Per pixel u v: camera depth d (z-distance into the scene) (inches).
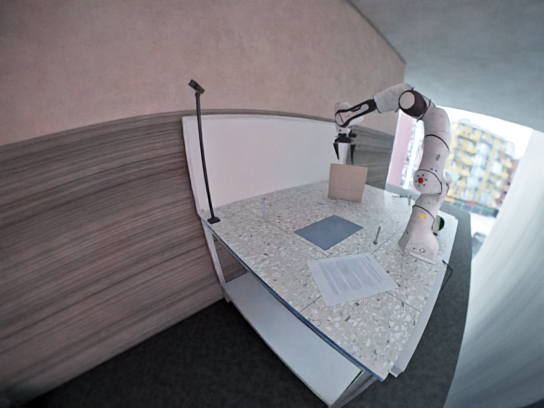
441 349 45.17
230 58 27.90
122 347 36.08
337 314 19.72
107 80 15.42
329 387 31.33
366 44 49.31
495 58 37.72
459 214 154.12
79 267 23.61
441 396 33.45
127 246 31.23
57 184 16.32
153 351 39.51
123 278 32.49
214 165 37.99
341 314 19.73
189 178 36.43
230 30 23.81
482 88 67.20
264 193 52.32
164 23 15.83
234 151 39.81
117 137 21.54
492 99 74.50
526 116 71.01
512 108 71.68
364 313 19.88
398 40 52.00
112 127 20.03
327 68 45.65
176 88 24.69
